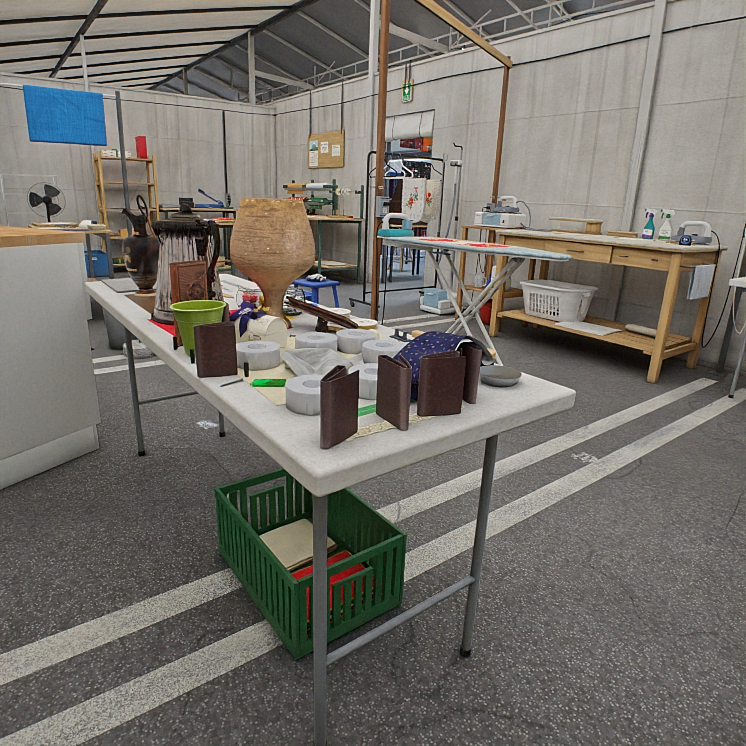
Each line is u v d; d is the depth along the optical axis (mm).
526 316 4278
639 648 1317
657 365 3371
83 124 3026
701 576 1590
